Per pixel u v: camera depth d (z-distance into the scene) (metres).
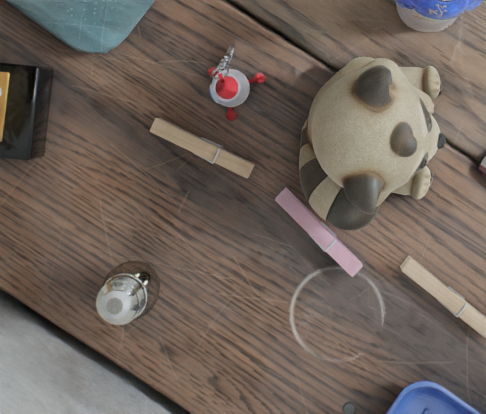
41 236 0.628
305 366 0.625
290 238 0.628
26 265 0.627
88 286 0.627
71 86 0.632
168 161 0.630
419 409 0.620
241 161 0.617
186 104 0.631
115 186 0.629
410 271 0.614
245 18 0.633
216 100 0.580
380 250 0.628
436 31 0.631
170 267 0.627
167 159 0.630
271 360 0.625
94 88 0.632
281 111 0.631
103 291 0.542
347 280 0.627
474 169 0.629
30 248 0.628
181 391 0.624
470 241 0.628
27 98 0.597
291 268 0.627
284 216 0.628
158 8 0.633
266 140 0.630
